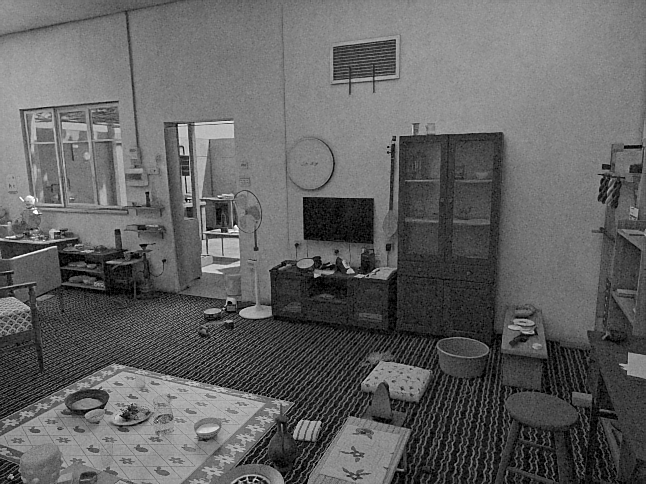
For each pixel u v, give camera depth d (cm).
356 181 437.5
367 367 345.3
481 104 382.6
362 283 404.3
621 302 239.7
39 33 570.7
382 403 234.3
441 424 269.3
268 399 300.3
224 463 236.7
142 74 517.7
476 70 379.8
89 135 571.1
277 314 445.6
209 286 580.5
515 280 395.0
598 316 363.7
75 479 164.6
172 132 516.9
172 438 259.0
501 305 403.1
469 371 323.5
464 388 311.4
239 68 467.4
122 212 560.9
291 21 436.9
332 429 265.7
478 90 381.8
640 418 137.9
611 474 224.6
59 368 351.0
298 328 428.8
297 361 357.5
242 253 503.7
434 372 335.6
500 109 377.5
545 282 385.7
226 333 418.6
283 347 385.0
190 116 501.1
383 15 402.2
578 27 346.9
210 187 1033.2
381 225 434.8
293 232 474.0
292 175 457.5
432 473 227.1
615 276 259.0
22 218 594.6
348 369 342.4
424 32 391.1
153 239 552.0
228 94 477.6
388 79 409.7
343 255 455.7
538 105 366.1
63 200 610.0
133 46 516.2
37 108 603.3
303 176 452.9
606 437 254.5
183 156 769.9
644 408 143.4
